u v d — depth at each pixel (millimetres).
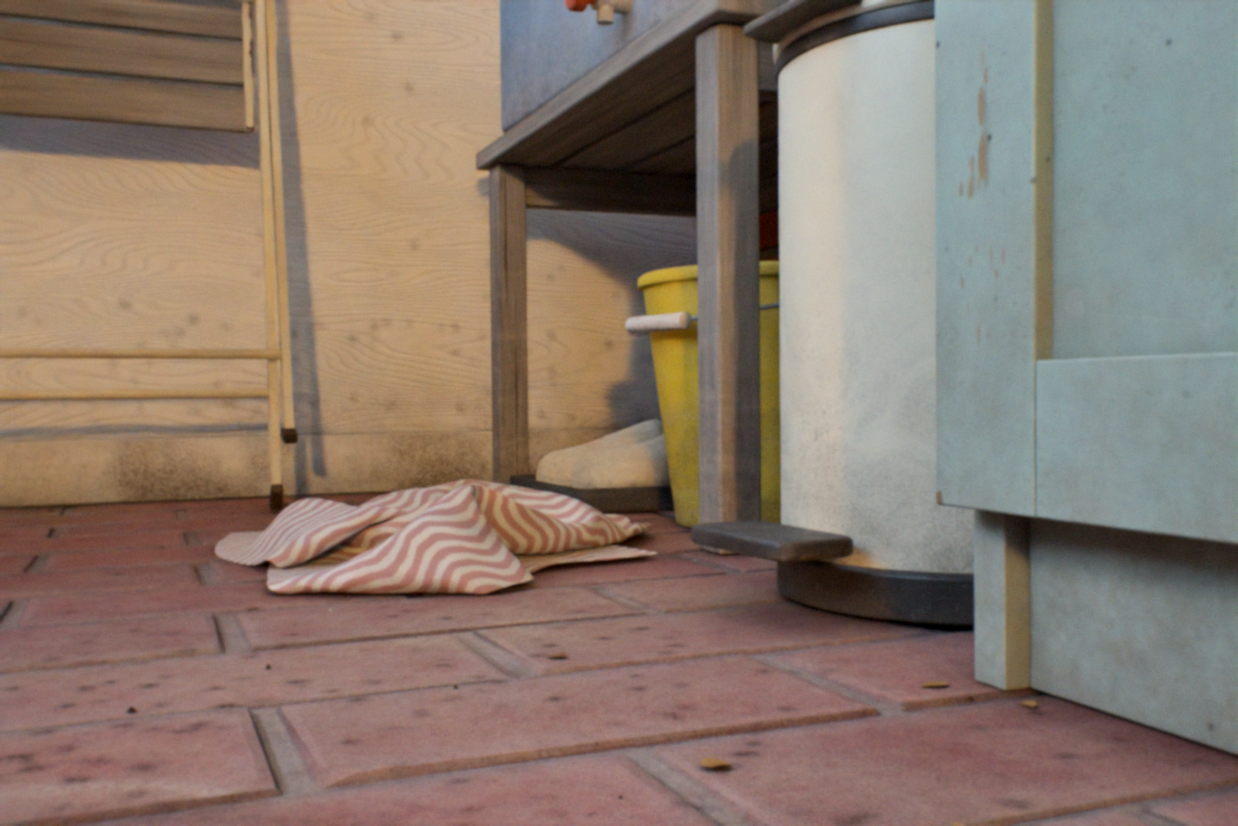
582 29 1062
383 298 1429
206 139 1349
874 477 597
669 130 1186
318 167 1397
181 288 1341
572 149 1273
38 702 462
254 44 1368
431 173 1449
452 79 1457
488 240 1478
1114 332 388
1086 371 389
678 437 1004
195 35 1252
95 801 345
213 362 1356
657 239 1566
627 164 1359
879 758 379
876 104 592
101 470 1306
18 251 1278
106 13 1215
